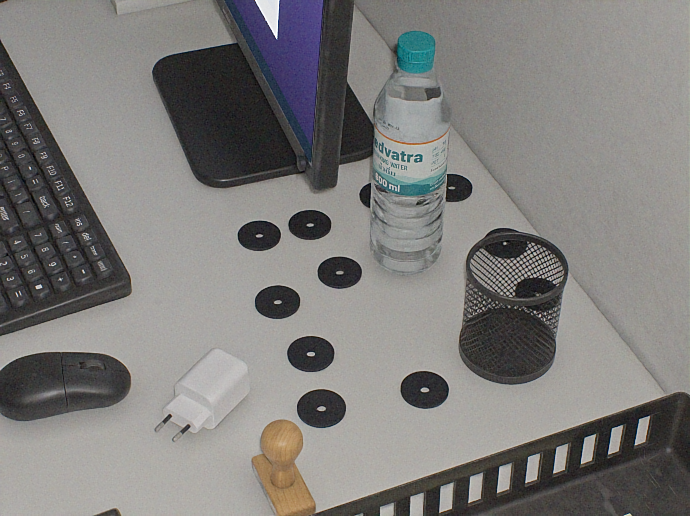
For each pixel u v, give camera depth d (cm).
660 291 113.2
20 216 127.7
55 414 111.3
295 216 131.1
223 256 127.3
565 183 123.8
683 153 104.7
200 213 131.8
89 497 106.8
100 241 125.7
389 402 114.4
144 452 110.2
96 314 121.6
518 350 118.5
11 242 125.1
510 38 126.5
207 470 108.9
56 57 150.7
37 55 150.9
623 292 119.0
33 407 110.0
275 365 117.3
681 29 100.7
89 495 106.9
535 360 117.7
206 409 110.2
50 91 146.0
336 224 130.8
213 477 108.4
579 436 104.8
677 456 109.7
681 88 102.7
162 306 122.4
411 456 110.2
